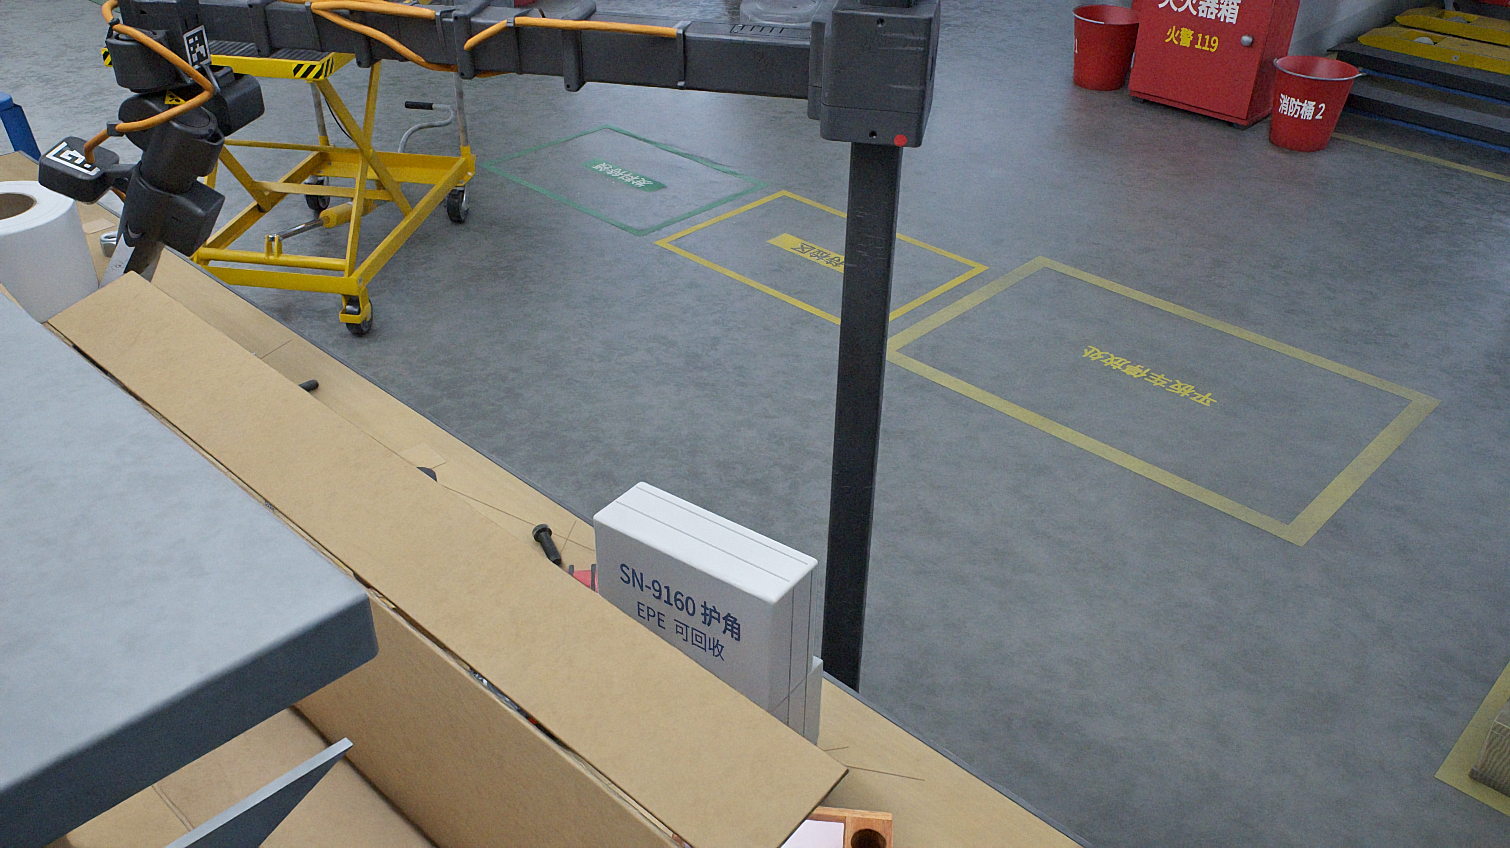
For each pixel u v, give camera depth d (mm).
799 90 1000
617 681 642
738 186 3653
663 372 2775
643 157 3828
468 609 691
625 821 599
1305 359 2870
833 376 2773
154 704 263
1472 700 1983
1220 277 3213
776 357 2838
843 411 1108
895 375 2781
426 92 4287
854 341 1070
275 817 272
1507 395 2755
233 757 855
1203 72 4098
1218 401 2714
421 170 3430
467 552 722
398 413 1229
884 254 1023
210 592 292
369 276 2870
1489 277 3239
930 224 3455
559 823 654
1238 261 3293
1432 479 2484
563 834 656
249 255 2848
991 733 1909
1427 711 1962
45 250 1339
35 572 297
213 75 1059
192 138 1039
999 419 2639
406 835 804
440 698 700
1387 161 3905
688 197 3581
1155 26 4149
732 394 2704
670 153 3859
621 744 614
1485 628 2124
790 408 2661
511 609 687
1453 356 2894
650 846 591
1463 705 1974
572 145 3901
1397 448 2574
